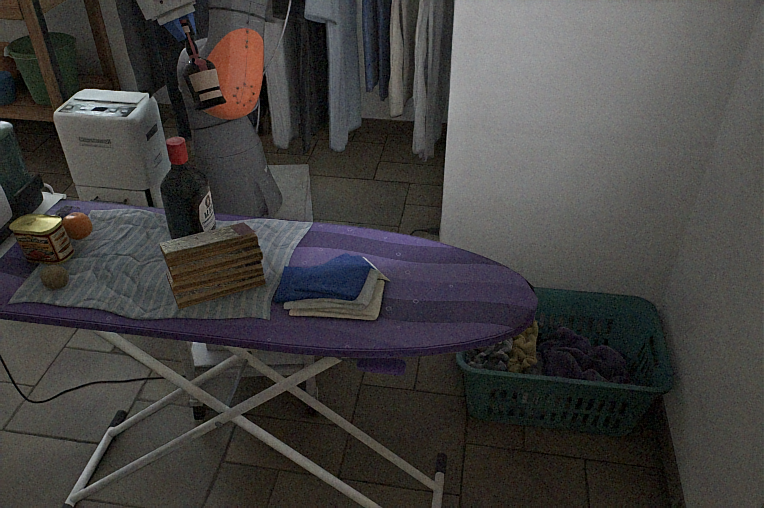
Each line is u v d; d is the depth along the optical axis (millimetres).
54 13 3412
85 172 2610
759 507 1336
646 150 1836
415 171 3213
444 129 3436
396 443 1998
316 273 1328
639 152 1843
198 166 1713
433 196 3042
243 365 1633
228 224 1492
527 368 1967
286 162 3285
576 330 2191
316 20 2054
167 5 1221
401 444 1995
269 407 2106
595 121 1810
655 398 1879
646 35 1656
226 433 2029
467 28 1716
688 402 1802
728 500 1486
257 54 1541
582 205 1970
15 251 1423
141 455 1970
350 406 2107
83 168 2599
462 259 1394
